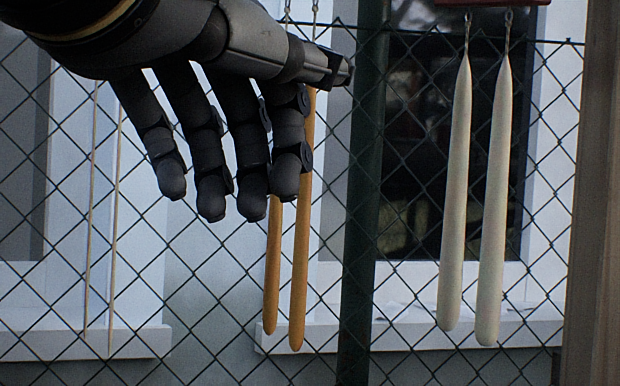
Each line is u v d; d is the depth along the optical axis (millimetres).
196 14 499
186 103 593
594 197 1011
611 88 995
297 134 591
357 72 1446
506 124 946
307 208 896
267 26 533
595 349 1009
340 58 581
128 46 487
